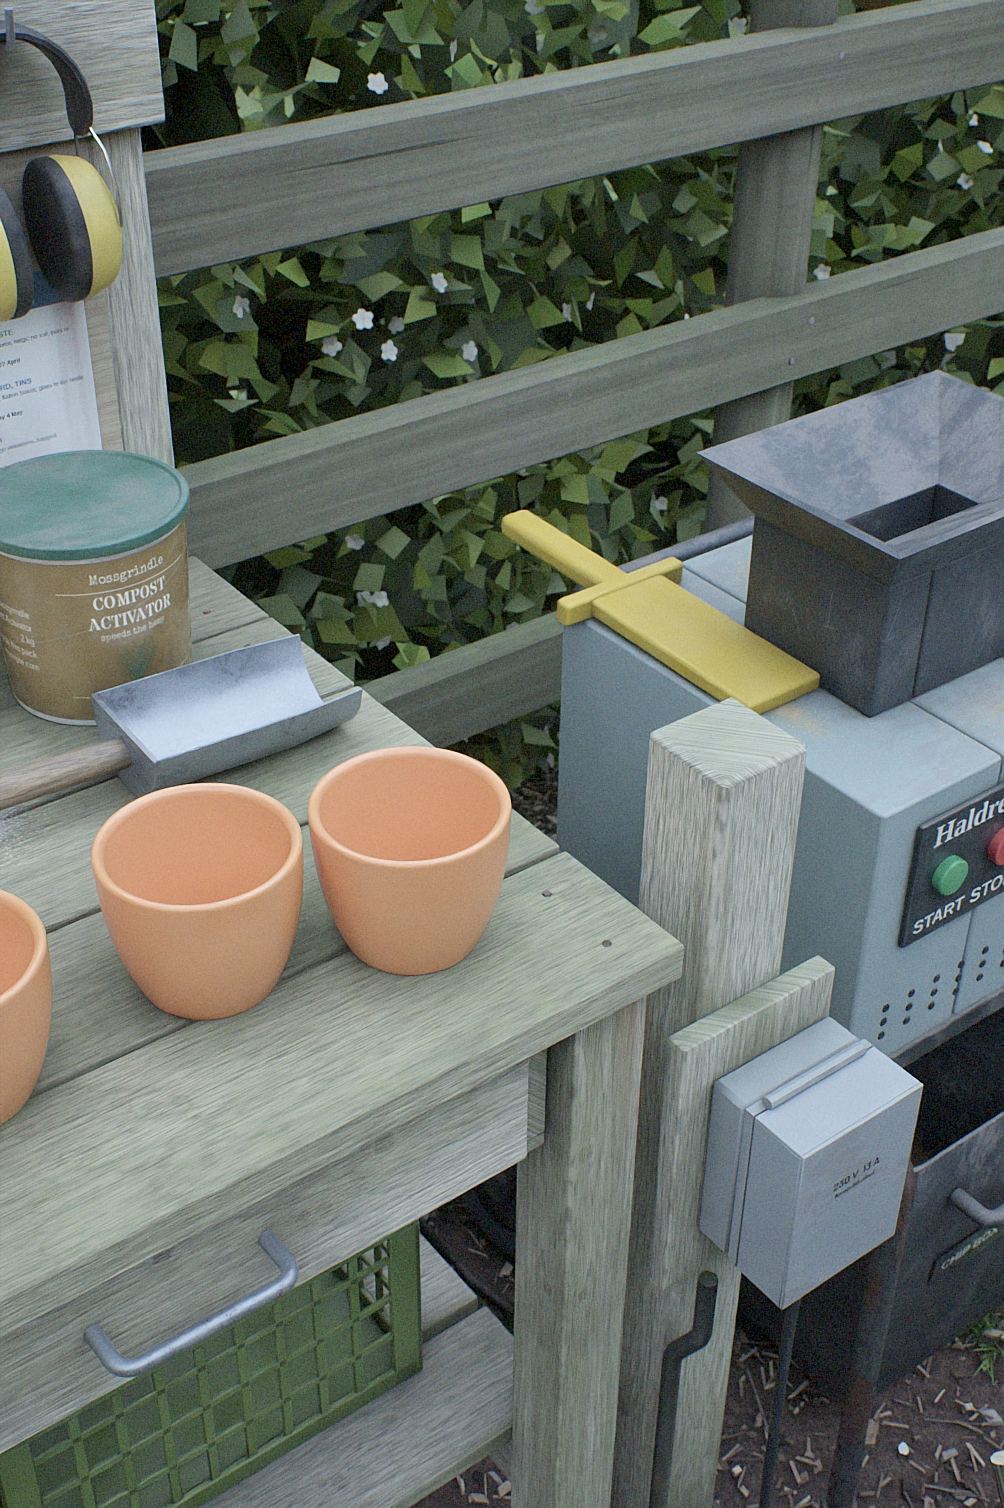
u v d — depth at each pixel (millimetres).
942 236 2543
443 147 1565
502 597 2375
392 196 1557
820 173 2333
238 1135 1000
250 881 1120
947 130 2367
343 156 1510
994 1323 1935
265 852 1105
